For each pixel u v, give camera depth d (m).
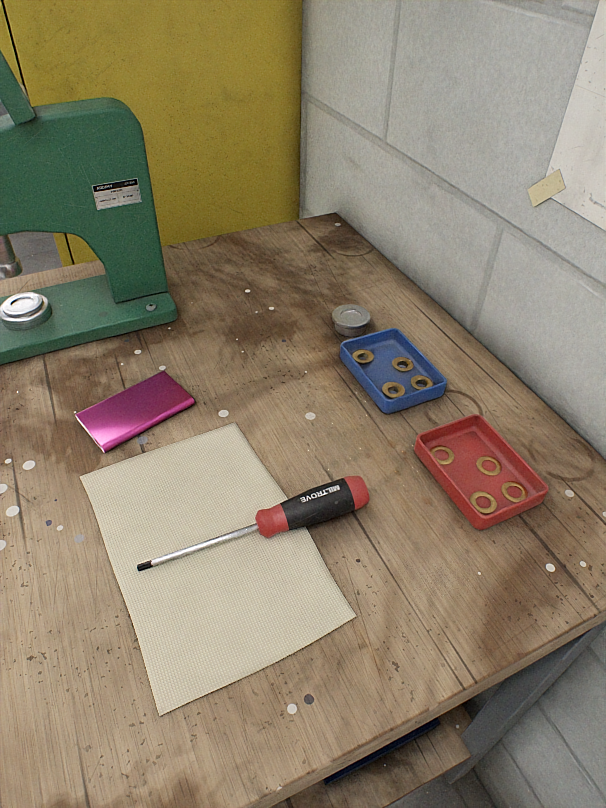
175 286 0.773
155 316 0.695
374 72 0.737
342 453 0.562
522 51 0.514
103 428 0.566
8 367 0.644
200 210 1.003
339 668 0.411
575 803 0.787
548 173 0.529
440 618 0.440
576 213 0.515
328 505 0.479
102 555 0.473
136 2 0.758
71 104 0.563
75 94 0.799
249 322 0.716
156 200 0.956
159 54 0.813
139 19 0.773
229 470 0.542
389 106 0.730
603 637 0.642
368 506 0.517
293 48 0.890
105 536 0.485
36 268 2.395
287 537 0.488
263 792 0.352
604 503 0.524
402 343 0.675
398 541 0.491
